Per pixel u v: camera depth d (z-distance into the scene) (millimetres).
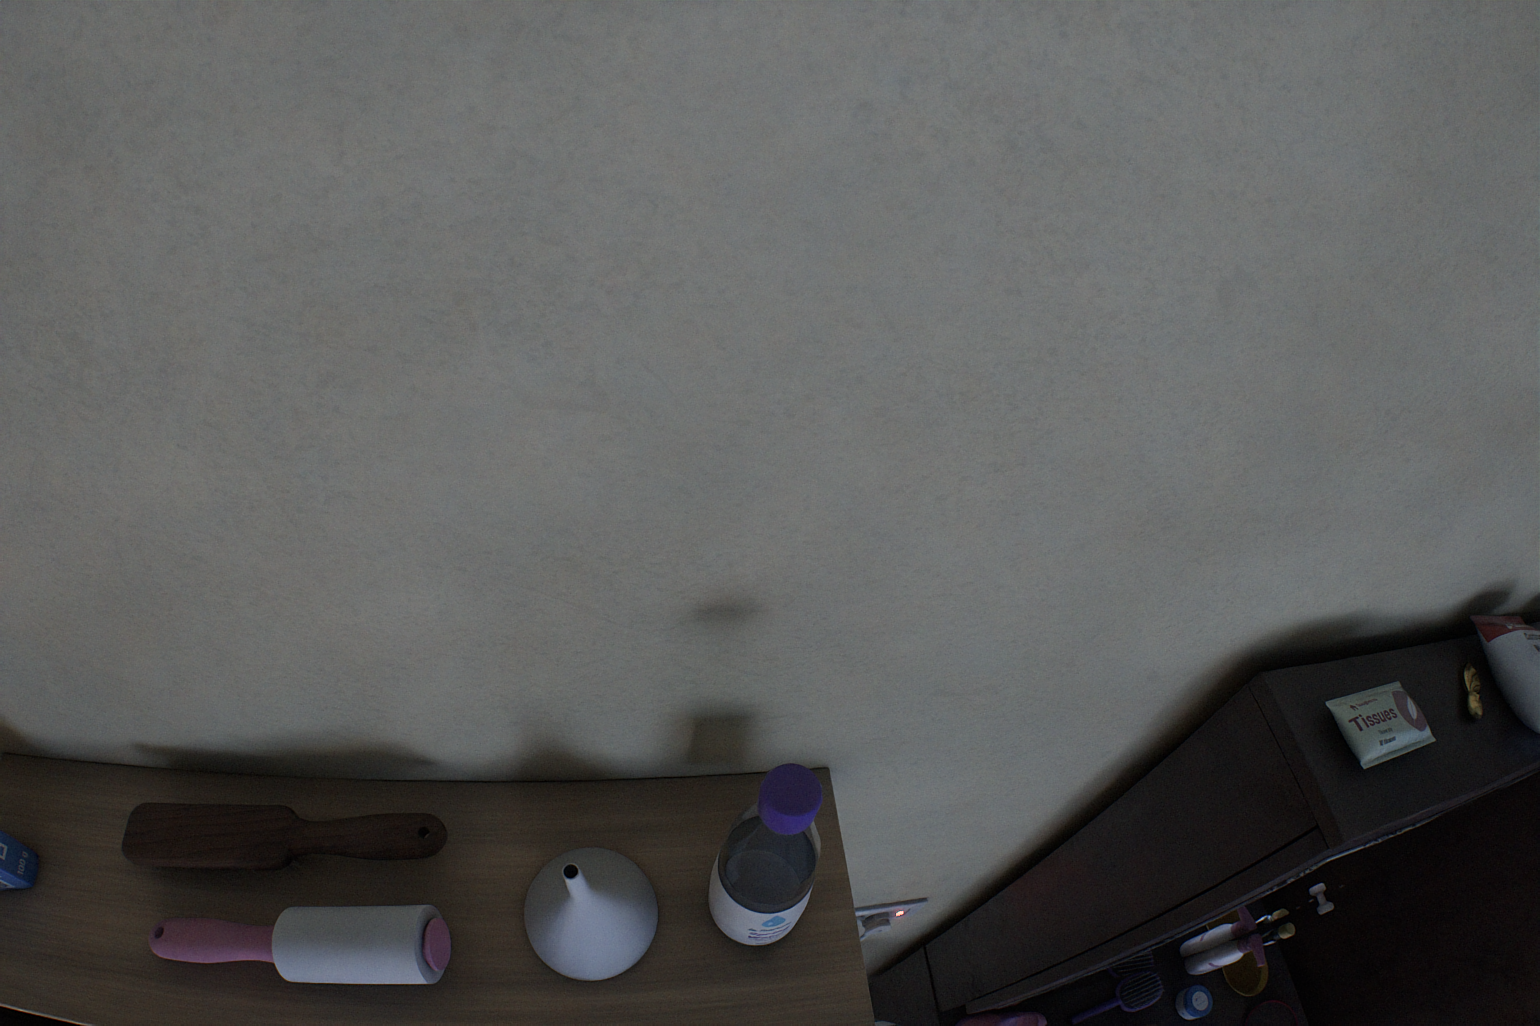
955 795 619
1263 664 528
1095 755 606
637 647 374
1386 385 301
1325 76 185
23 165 141
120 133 147
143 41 131
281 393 226
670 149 191
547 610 341
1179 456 321
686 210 206
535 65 167
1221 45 178
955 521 333
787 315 240
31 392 197
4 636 293
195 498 253
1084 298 248
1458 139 201
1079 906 718
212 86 147
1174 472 329
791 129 192
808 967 421
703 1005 395
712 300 231
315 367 222
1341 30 172
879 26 172
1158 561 385
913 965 1234
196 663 335
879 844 698
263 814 391
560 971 389
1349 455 340
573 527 301
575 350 237
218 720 382
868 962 1358
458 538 296
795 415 273
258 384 221
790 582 350
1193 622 448
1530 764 450
